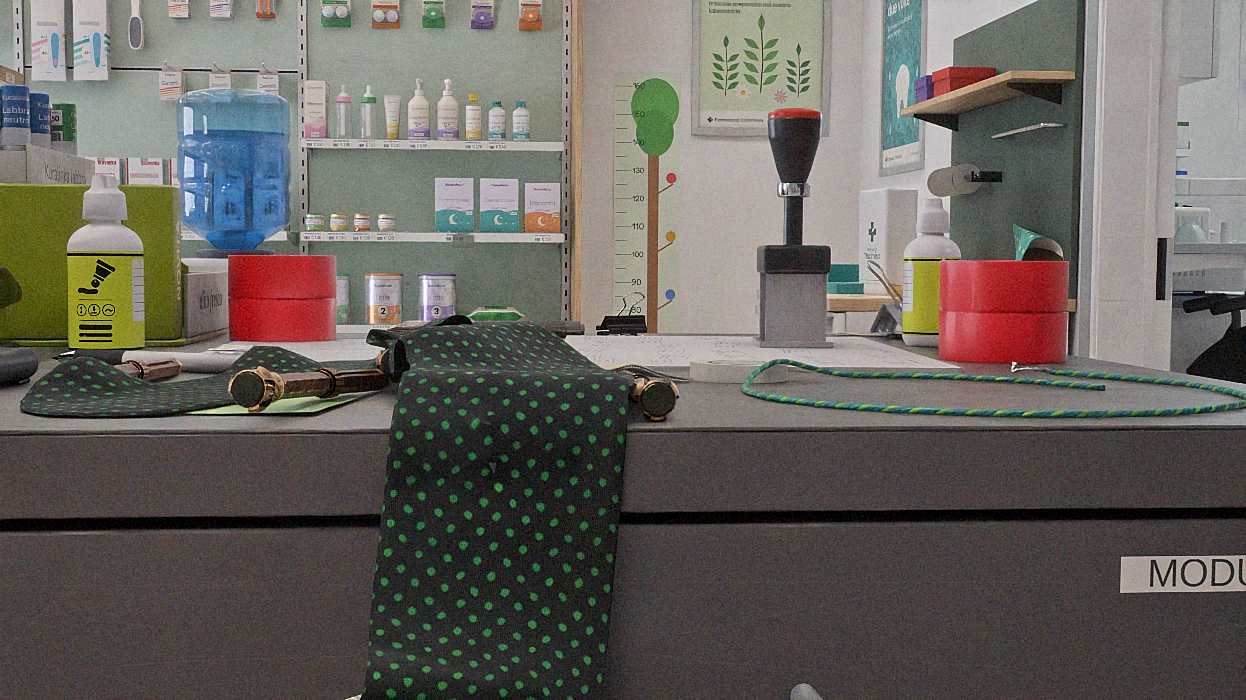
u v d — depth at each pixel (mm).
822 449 523
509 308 5115
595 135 5348
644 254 5388
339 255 5276
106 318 772
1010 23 3836
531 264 5340
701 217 5402
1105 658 540
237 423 521
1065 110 3474
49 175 999
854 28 5410
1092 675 540
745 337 1054
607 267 5382
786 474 523
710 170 5394
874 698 533
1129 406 602
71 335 778
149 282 946
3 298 835
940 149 4490
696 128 5368
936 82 4004
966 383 708
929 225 1002
